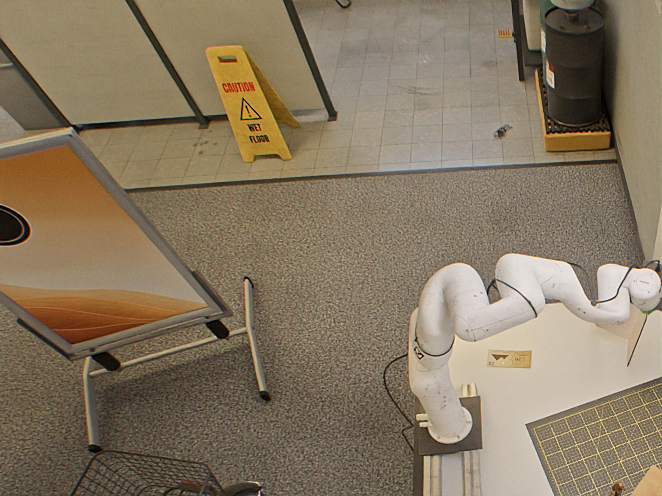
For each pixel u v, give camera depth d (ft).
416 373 4.225
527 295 3.473
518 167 11.286
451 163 11.255
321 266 9.634
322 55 13.164
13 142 5.319
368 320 9.075
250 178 10.739
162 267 7.073
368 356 8.709
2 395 8.005
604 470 5.138
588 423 5.385
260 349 8.671
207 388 8.258
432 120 11.987
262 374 8.231
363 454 7.843
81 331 7.298
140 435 7.802
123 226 6.440
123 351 8.519
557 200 10.829
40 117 11.050
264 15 9.997
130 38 9.929
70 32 9.662
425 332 3.761
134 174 10.658
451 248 10.012
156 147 11.112
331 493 7.520
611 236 10.384
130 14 9.600
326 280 9.474
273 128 10.617
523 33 13.388
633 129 9.673
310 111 11.962
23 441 7.648
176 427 7.898
